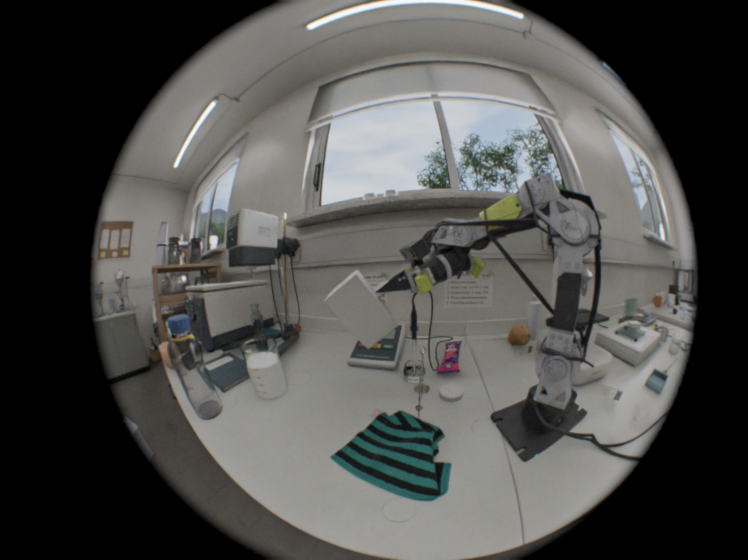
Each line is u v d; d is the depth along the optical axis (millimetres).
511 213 220
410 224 675
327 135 826
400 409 298
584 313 289
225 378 282
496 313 669
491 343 563
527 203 190
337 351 576
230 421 170
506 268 646
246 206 950
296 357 506
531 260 616
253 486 65
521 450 137
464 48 421
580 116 342
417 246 300
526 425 177
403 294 749
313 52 425
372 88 637
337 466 154
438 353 542
